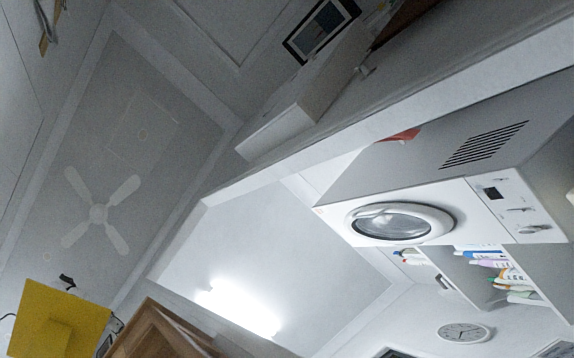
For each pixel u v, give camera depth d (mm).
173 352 623
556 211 843
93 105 1805
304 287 2357
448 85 522
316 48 1148
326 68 820
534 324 1576
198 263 2265
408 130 751
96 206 1848
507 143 841
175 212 2076
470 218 1021
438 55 564
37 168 1899
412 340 2058
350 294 2385
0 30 913
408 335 2098
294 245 2201
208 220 2118
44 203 2064
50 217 2108
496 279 1567
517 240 987
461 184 928
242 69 1436
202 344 614
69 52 1438
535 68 440
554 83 813
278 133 1006
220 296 2334
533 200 840
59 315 680
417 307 2142
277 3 1099
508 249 1276
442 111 564
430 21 643
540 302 1499
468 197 954
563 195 823
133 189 1821
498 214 943
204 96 1752
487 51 459
